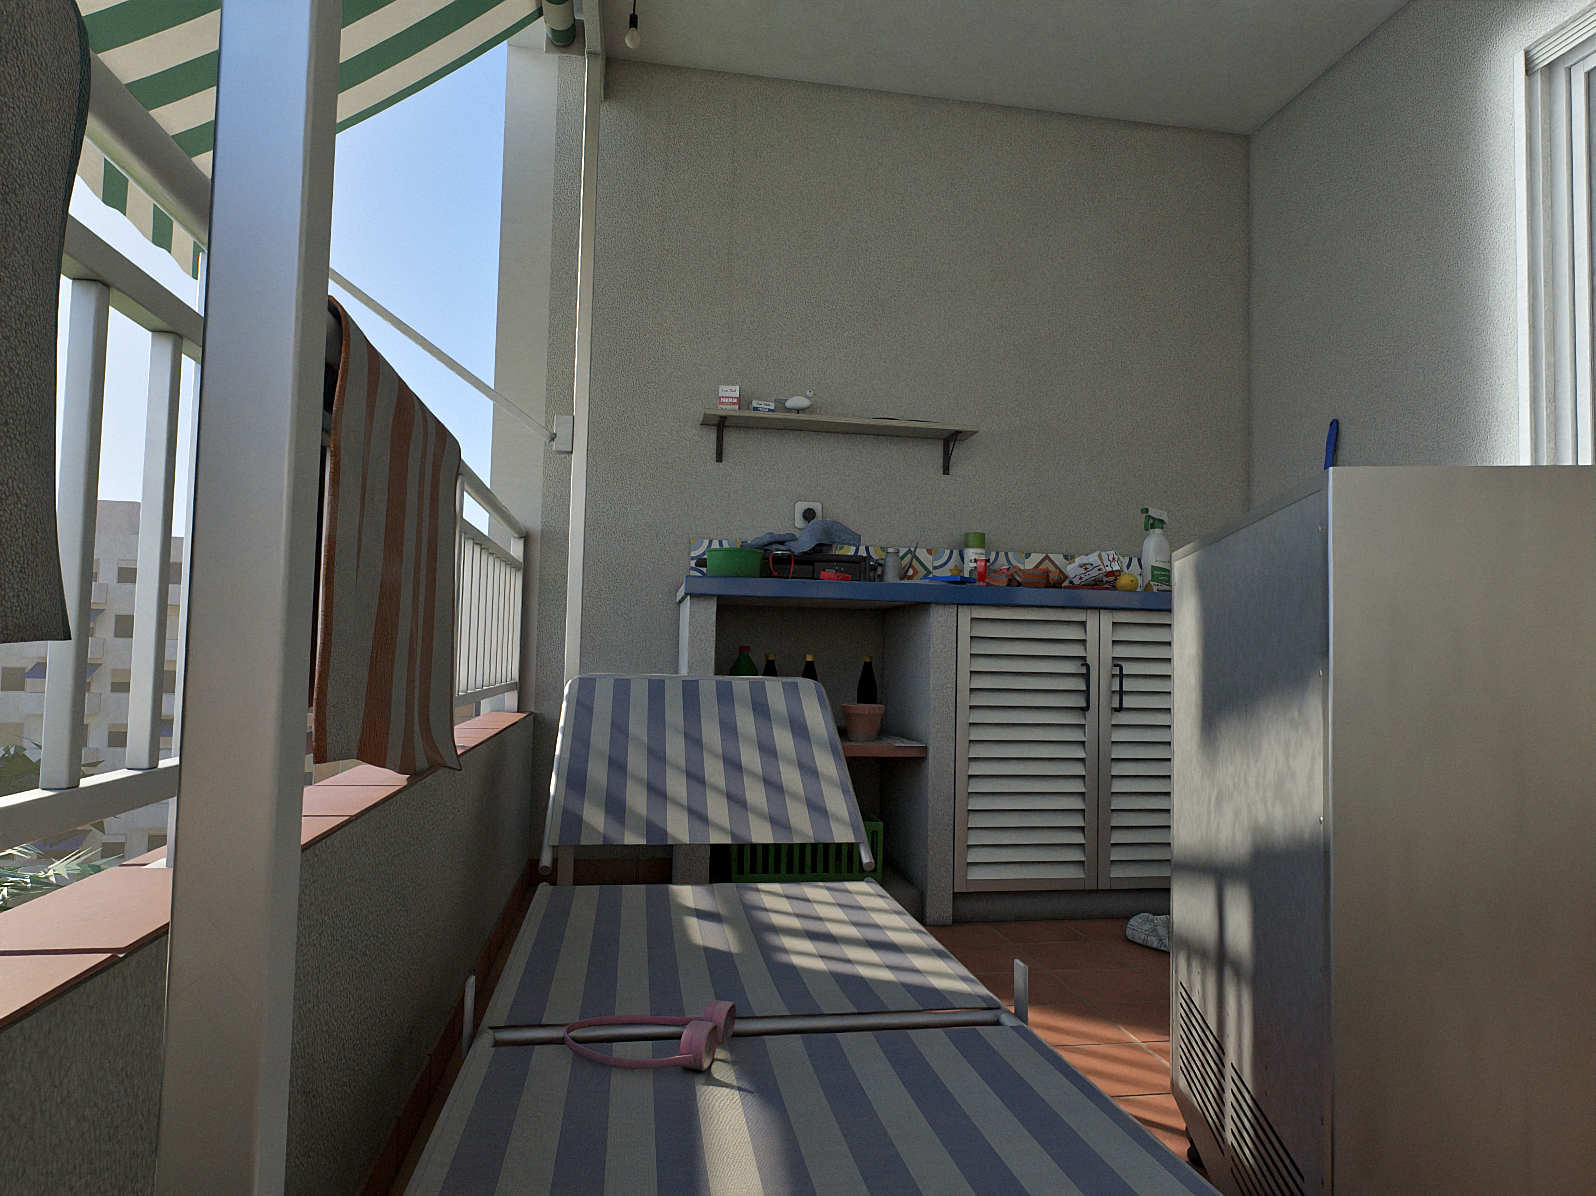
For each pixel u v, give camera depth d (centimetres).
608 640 299.7
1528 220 238.2
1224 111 330.5
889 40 296.5
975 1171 75.6
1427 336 263.3
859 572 276.8
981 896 264.7
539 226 302.2
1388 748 79.8
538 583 297.1
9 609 49.7
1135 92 320.6
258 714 43.3
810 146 317.9
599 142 306.5
